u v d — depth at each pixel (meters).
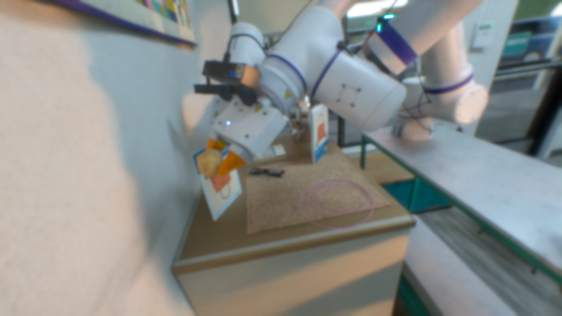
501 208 0.594
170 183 0.556
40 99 0.254
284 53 0.350
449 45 0.720
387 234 0.531
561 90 2.088
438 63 0.767
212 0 1.337
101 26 0.389
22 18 0.249
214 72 0.321
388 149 1.007
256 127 0.332
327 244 0.508
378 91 0.338
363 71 0.344
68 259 0.254
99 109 0.348
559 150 2.329
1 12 0.228
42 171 0.242
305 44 0.353
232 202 0.676
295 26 0.369
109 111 0.371
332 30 0.369
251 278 0.534
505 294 1.213
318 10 0.367
